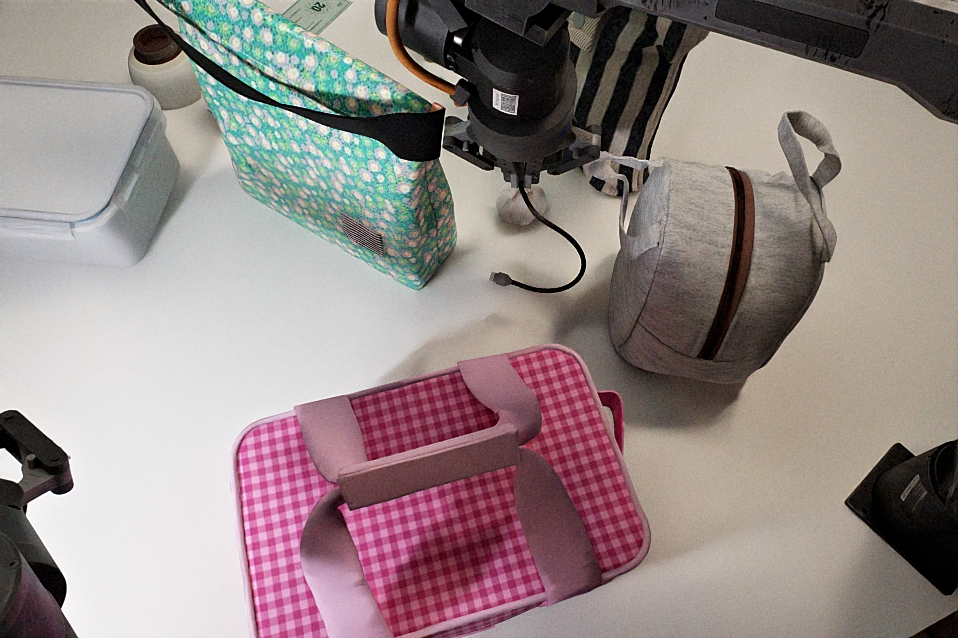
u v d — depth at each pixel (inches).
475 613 16.47
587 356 24.09
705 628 19.81
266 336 24.47
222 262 26.02
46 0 33.64
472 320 24.79
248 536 17.28
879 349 24.22
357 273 25.77
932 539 20.09
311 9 33.14
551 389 19.36
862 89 30.57
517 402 16.61
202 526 21.23
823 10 10.02
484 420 18.94
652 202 19.82
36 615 9.30
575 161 20.40
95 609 20.04
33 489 13.87
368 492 14.68
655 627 19.83
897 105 30.09
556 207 27.29
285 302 25.16
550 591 16.38
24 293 25.35
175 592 20.29
